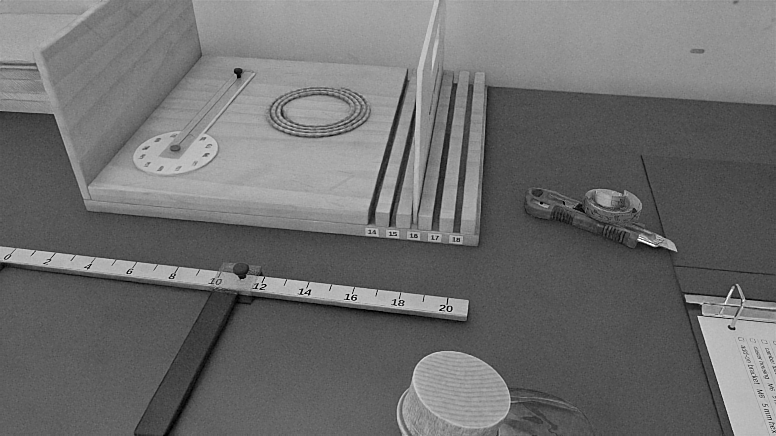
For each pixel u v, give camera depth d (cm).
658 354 66.3
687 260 77.1
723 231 81.4
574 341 67.6
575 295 72.9
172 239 80.5
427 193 81.2
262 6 114.0
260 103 99.6
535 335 68.3
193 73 107.7
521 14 108.6
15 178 90.8
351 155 88.1
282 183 82.9
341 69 108.9
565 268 76.4
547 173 92.0
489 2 108.1
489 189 88.9
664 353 66.4
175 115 96.6
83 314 70.5
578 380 63.7
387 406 61.3
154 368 64.8
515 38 111.2
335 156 87.9
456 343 67.4
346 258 77.7
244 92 102.4
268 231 81.7
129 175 84.2
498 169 92.7
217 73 107.7
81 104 79.7
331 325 69.3
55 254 76.8
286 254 78.3
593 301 72.2
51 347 66.9
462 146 94.1
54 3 119.2
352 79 106.0
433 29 77.8
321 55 118.1
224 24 117.1
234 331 68.6
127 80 89.7
